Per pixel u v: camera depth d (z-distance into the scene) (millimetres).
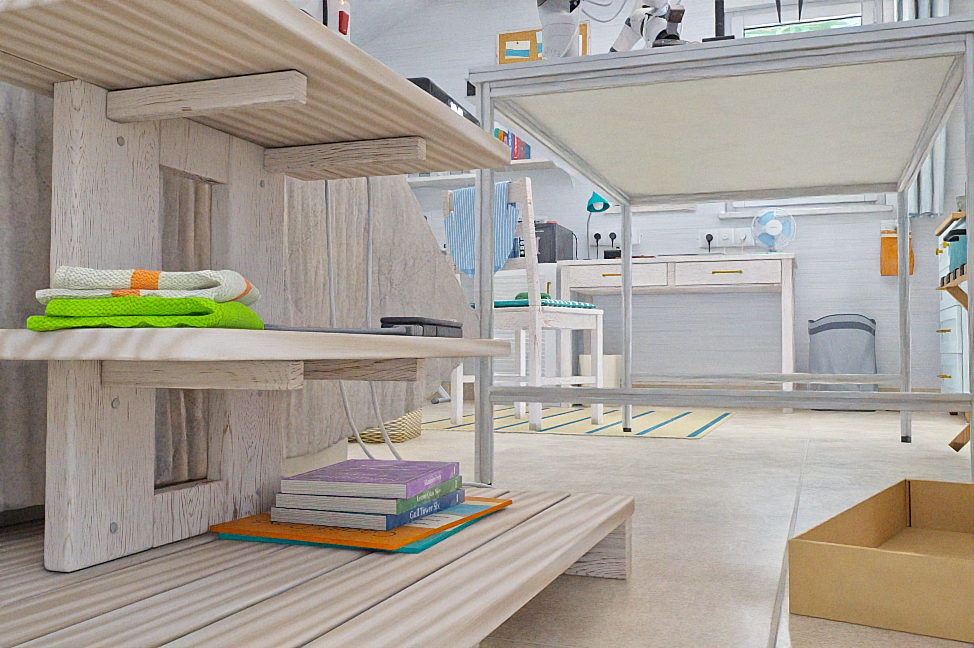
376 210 1573
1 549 855
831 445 2831
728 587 1115
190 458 1108
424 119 898
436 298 1650
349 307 1505
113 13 619
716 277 4431
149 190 853
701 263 4458
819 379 3026
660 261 4519
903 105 2041
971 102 1573
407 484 910
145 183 848
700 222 5005
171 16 624
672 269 4524
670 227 5059
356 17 5416
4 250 860
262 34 659
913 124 2211
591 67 1791
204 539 901
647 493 1857
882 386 4664
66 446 763
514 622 968
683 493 1859
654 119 2170
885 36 1614
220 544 880
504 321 3402
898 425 3622
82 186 776
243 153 992
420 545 853
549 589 1104
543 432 3201
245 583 730
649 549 1329
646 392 1741
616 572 1154
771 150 2499
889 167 2723
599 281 4627
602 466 2295
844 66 1665
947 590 914
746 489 1915
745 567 1219
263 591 706
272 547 867
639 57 1760
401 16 5606
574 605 1034
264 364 736
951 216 3782
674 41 2520
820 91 1934
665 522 1541
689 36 5063
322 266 1409
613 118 2162
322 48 691
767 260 4354
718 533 1448
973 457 1552
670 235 5058
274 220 1047
